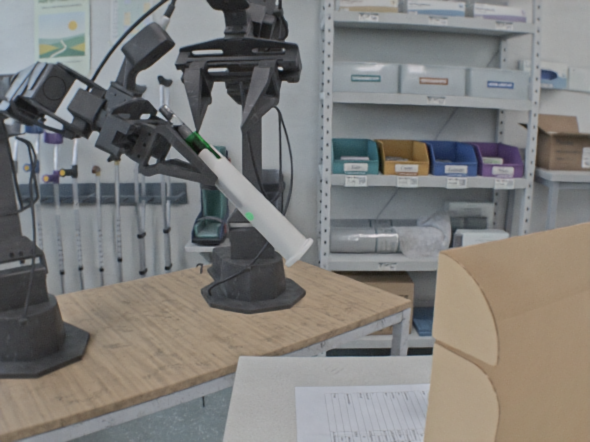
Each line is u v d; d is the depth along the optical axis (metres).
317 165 2.553
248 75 0.630
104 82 2.456
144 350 0.848
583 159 2.154
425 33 2.415
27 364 0.758
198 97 0.591
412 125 2.513
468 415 0.238
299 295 1.085
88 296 1.075
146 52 0.517
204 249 2.334
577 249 0.307
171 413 1.954
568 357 0.328
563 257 0.300
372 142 2.301
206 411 1.979
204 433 1.837
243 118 0.573
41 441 0.632
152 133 0.514
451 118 2.505
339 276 1.232
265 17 0.638
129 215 2.602
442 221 2.364
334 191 2.582
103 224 2.611
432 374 0.260
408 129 2.517
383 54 2.438
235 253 1.074
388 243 2.303
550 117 2.333
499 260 0.269
